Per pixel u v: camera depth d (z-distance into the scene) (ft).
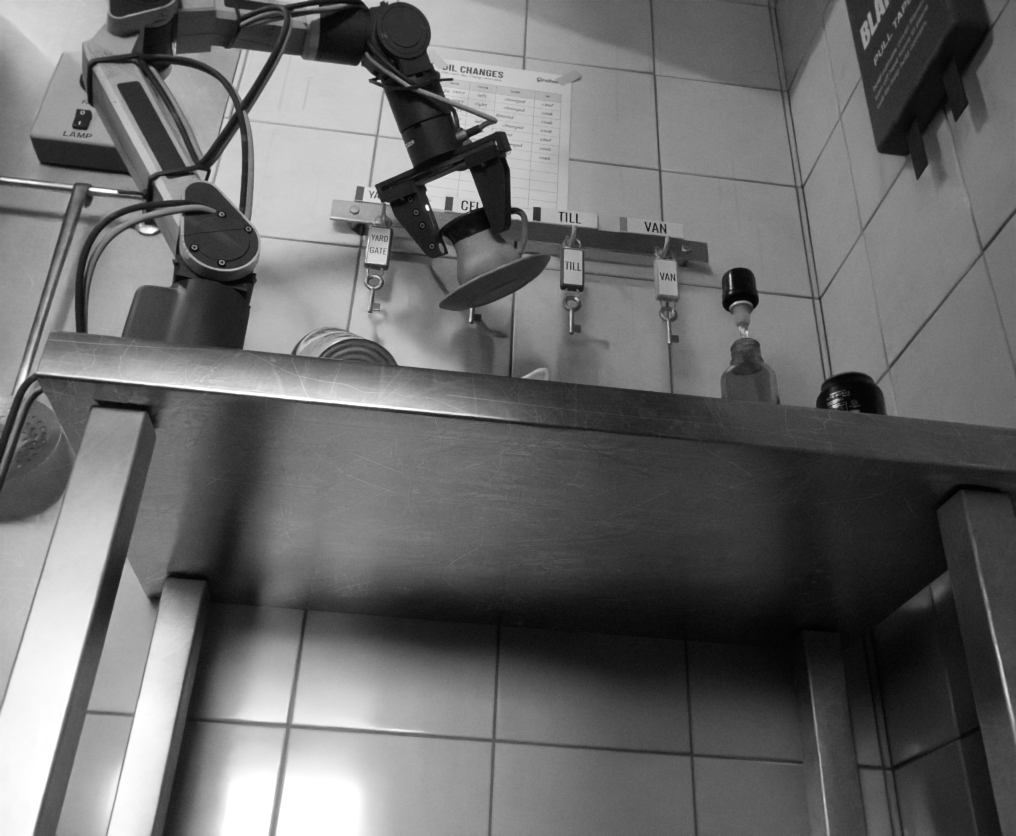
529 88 4.931
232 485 2.664
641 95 5.013
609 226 4.534
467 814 3.176
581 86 4.991
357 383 2.321
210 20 3.143
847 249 4.222
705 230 4.595
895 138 3.655
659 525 2.770
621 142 4.823
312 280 4.173
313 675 3.339
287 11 2.815
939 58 3.355
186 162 2.795
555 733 3.340
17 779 1.894
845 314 4.179
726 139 4.926
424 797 3.185
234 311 2.614
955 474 2.447
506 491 2.632
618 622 3.429
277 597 3.353
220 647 3.348
